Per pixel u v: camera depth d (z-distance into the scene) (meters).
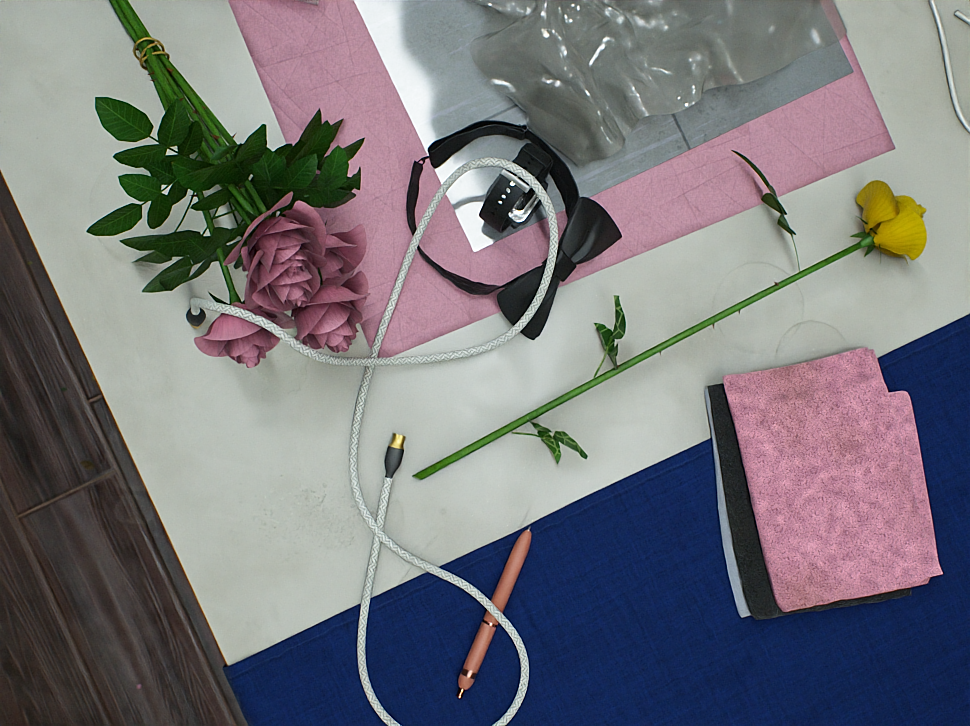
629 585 0.948
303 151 0.844
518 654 0.945
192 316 0.930
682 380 0.956
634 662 0.945
